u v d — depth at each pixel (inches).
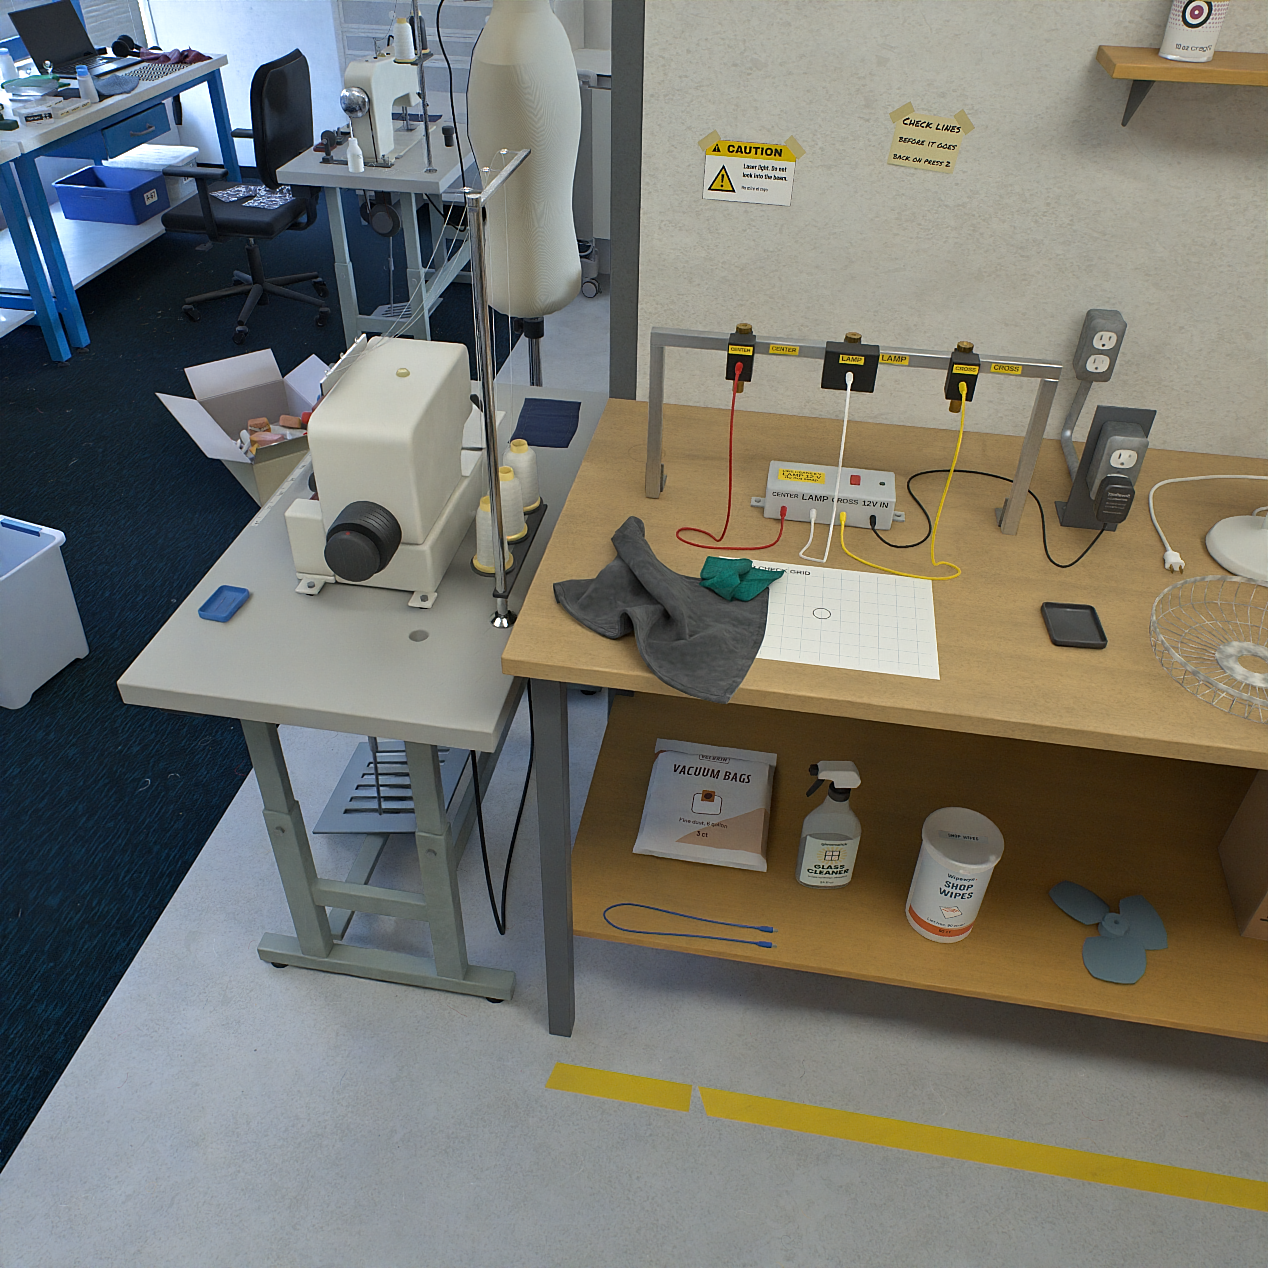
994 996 69.03
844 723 88.43
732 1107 72.90
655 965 81.54
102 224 185.21
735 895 74.60
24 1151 69.78
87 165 206.03
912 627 56.73
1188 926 73.22
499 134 83.36
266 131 150.69
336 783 95.64
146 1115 71.78
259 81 147.11
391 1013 78.00
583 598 57.20
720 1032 77.27
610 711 89.13
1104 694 52.82
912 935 72.26
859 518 63.80
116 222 185.31
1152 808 81.64
